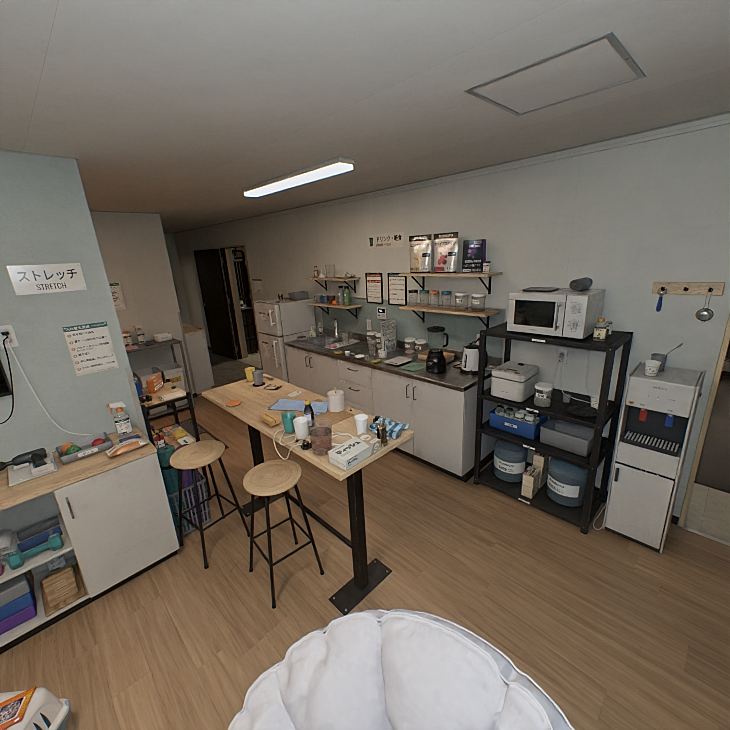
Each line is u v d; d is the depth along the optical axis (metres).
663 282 2.155
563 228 2.466
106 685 1.682
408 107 1.509
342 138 1.867
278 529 2.546
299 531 2.516
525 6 0.917
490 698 0.815
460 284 3.117
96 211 3.980
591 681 1.595
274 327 4.330
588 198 2.328
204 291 6.913
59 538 1.926
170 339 4.506
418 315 3.418
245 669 1.706
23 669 1.774
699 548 2.232
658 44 1.146
